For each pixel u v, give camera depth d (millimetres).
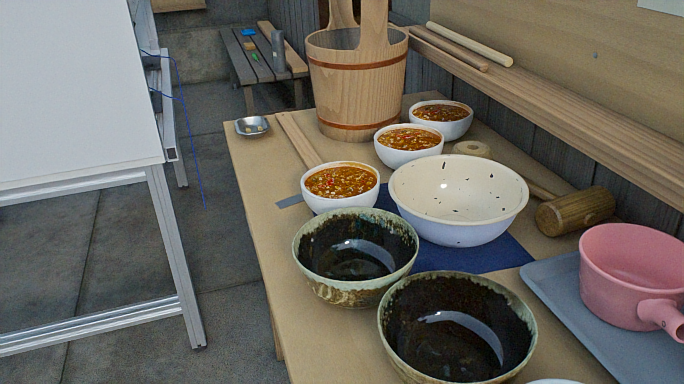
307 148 1121
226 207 2469
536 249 802
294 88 3049
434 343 634
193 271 2057
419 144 1028
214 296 1924
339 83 1091
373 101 1112
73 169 1272
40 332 1490
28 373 1645
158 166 1352
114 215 2448
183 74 4086
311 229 761
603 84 808
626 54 755
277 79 2868
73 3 1106
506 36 1032
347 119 1135
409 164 891
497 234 776
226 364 1643
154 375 1617
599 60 807
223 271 2050
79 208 2518
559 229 797
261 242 849
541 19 921
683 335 561
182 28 3941
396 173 863
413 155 981
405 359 609
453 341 635
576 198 816
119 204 2535
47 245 2256
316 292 683
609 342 631
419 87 1576
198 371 1623
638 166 620
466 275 643
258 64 3054
